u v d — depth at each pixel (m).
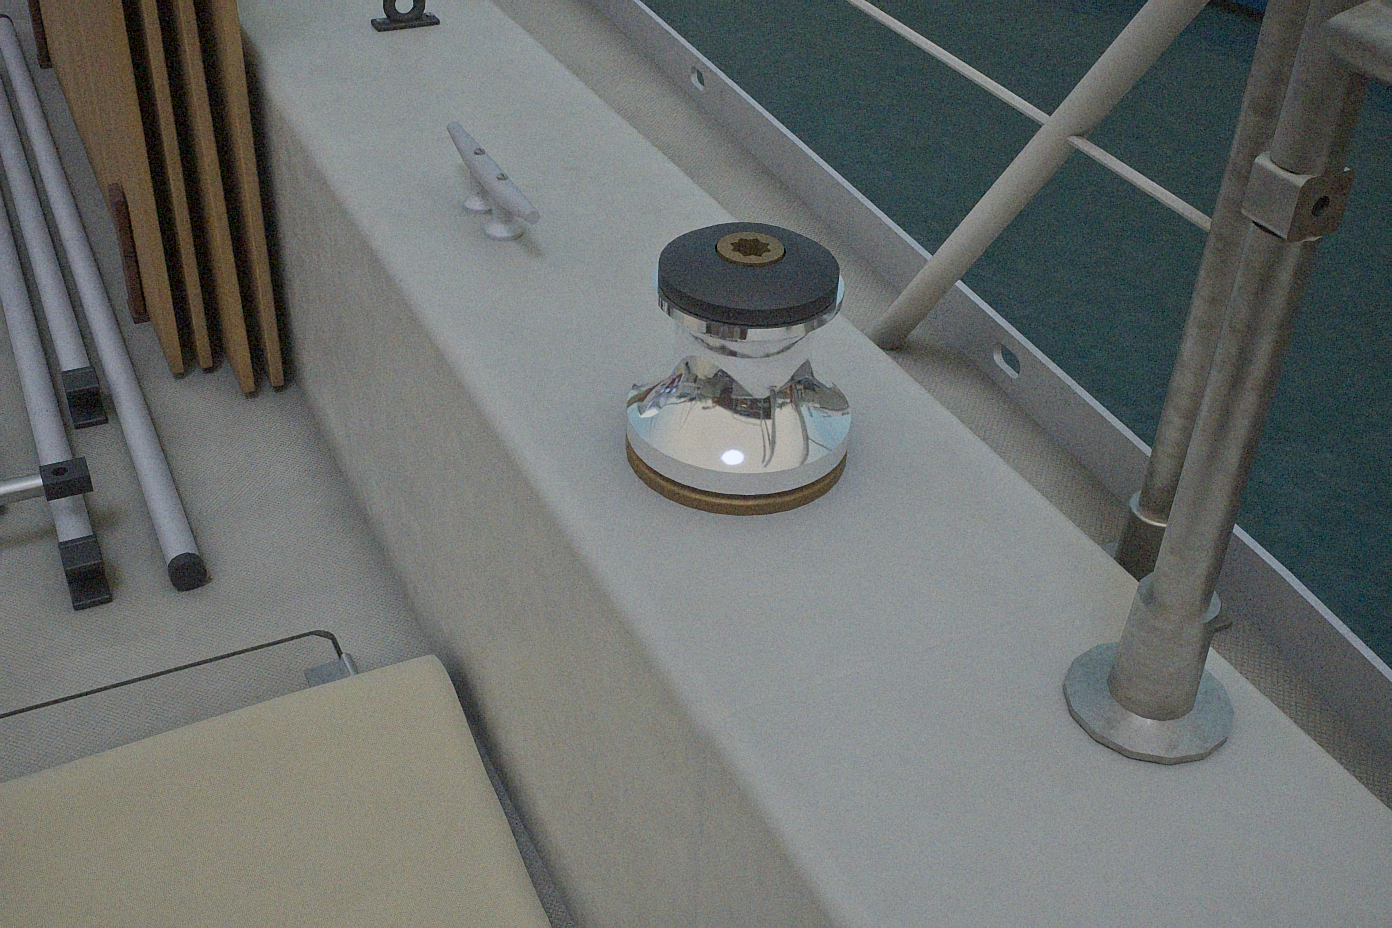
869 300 1.059
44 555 1.167
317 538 1.199
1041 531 0.750
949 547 0.736
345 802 0.946
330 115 1.134
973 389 0.969
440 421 0.924
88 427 1.310
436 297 0.916
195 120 1.238
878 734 0.632
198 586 1.143
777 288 0.705
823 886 0.572
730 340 0.709
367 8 1.332
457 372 0.867
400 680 1.004
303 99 1.158
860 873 0.572
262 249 1.282
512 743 0.944
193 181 1.334
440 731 0.986
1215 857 0.585
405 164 1.069
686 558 0.721
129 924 0.869
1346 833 0.598
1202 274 0.693
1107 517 0.863
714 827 0.656
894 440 0.810
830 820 0.593
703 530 0.739
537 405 0.823
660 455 0.748
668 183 1.061
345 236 1.051
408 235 0.980
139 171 1.255
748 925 0.646
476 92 1.183
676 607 0.692
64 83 1.820
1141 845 0.589
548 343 0.877
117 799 0.919
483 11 1.337
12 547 1.173
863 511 0.757
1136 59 0.714
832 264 0.734
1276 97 0.634
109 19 1.181
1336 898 0.571
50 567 1.155
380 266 0.976
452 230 0.988
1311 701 0.745
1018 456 0.909
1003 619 0.695
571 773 0.837
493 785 0.996
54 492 1.131
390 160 1.073
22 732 1.014
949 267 0.905
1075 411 0.901
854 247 1.121
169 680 1.062
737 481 0.738
